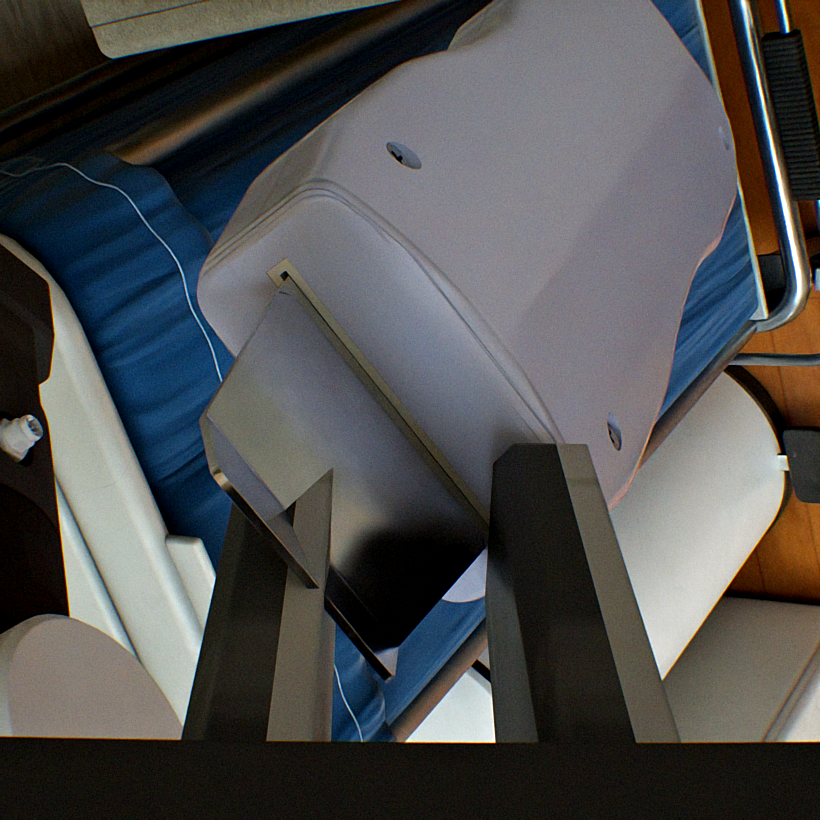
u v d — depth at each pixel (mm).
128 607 725
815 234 1423
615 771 74
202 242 709
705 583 1431
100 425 662
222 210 772
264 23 521
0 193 703
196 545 680
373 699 821
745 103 1413
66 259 665
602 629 106
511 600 117
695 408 1501
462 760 75
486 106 172
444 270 140
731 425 1513
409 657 907
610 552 117
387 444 140
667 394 1175
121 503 680
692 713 1546
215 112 805
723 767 75
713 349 1244
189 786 73
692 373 1212
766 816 72
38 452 360
